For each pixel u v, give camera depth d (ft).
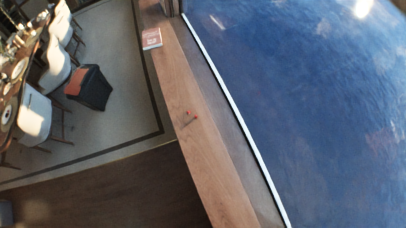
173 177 4.399
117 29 7.263
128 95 5.549
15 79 2.992
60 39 4.610
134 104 5.398
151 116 5.224
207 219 3.871
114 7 8.362
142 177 4.345
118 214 3.757
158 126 5.081
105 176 4.253
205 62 3.378
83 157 4.448
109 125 5.017
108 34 7.106
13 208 2.816
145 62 6.233
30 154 4.161
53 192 3.698
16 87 2.863
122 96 5.525
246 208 2.161
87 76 4.018
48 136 3.403
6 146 2.060
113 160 4.507
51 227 3.024
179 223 3.790
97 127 4.959
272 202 2.190
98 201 3.860
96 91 4.635
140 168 4.462
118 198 3.988
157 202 4.040
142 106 5.373
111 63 6.218
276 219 2.052
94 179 4.167
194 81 3.158
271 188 2.306
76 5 8.066
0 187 3.019
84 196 3.861
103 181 4.174
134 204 3.956
